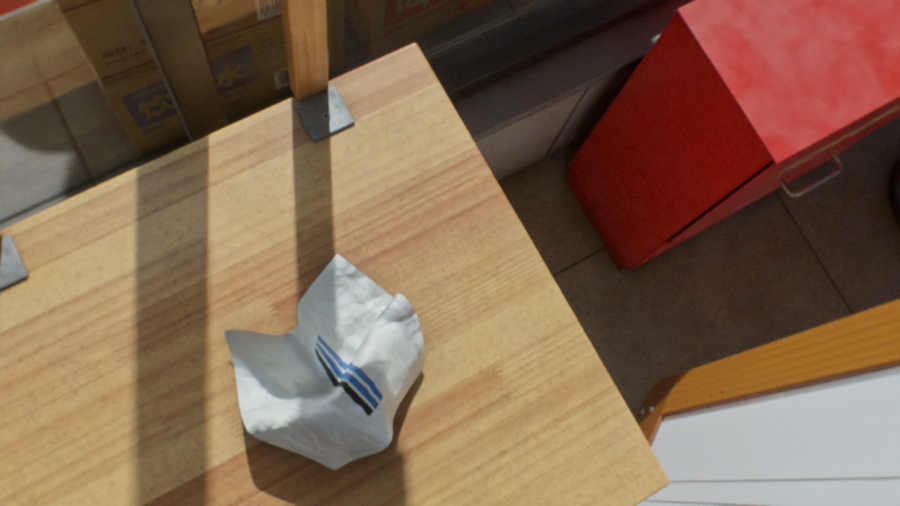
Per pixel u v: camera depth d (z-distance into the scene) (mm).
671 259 1530
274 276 709
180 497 657
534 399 710
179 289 697
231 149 732
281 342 655
